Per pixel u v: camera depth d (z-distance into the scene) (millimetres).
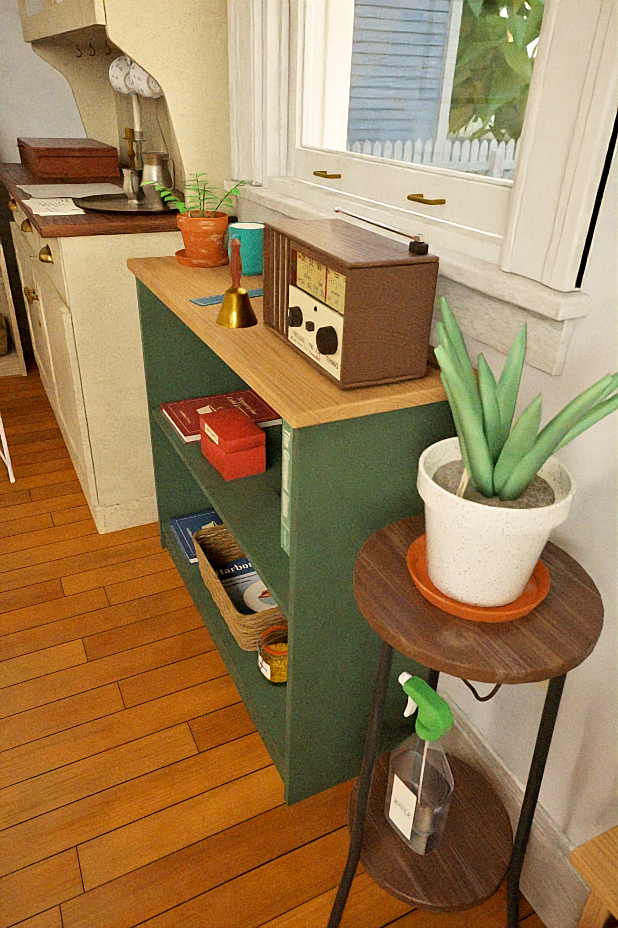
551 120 760
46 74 2758
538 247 810
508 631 699
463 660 661
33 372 3002
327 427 869
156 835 1176
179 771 1284
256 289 1316
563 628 706
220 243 1477
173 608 1678
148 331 1584
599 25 680
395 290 838
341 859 1149
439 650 672
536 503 683
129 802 1227
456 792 1026
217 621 1513
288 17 1370
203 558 1532
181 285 1331
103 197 1838
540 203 795
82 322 1652
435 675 1006
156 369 1636
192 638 1589
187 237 1455
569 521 874
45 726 1365
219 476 1390
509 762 1098
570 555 884
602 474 811
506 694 1069
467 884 910
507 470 653
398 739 1290
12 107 2758
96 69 2496
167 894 1093
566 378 832
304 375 933
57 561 1829
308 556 960
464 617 713
